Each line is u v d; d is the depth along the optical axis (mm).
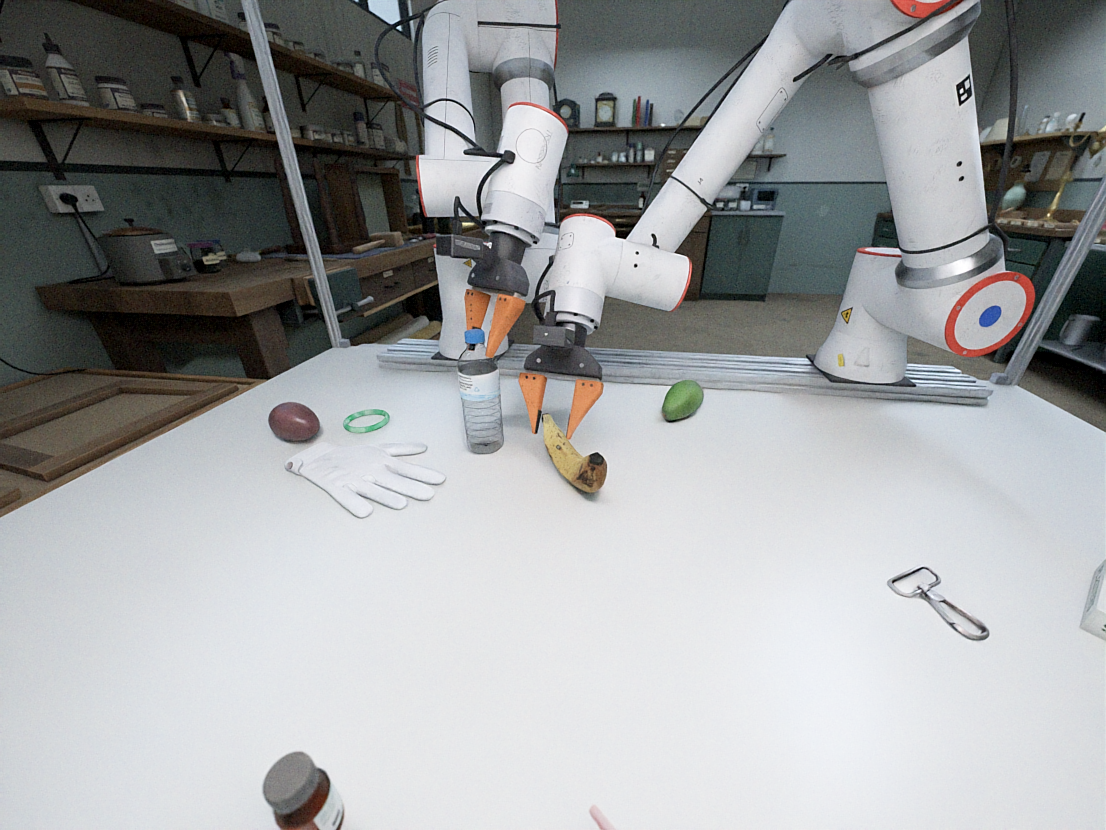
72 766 285
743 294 4756
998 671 339
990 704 317
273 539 475
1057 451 626
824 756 289
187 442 661
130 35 1391
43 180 1213
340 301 1426
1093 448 632
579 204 4911
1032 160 3467
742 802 268
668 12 4123
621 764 286
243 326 1241
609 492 547
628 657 353
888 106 496
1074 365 2992
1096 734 298
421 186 585
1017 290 563
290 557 451
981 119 4064
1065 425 695
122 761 288
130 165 1423
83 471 794
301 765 232
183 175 1593
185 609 395
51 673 341
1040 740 296
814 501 529
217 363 1786
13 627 377
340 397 804
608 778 280
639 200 4694
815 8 499
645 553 454
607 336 3626
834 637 367
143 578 427
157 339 1347
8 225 1151
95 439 879
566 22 4282
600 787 275
